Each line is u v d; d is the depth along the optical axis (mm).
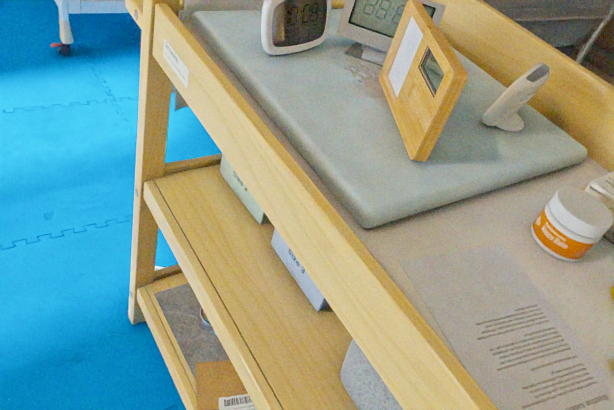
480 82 876
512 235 638
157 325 1158
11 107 1805
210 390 1073
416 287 534
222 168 1049
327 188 616
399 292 476
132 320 1297
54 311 1296
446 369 429
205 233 943
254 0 969
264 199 623
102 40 2265
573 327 549
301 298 890
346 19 807
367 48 825
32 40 2133
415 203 597
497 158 708
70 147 1733
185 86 746
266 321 839
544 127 812
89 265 1418
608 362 526
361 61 821
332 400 768
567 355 518
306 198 547
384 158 640
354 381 748
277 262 935
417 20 674
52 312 1293
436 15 792
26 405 1123
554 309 561
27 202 1522
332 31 877
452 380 424
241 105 635
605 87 799
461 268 572
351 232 519
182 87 757
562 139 798
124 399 1183
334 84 745
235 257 919
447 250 589
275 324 839
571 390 488
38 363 1194
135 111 1959
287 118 656
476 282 562
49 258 1403
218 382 1089
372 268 490
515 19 2364
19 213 1486
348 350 756
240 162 655
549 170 750
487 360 489
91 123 1847
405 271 547
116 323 1313
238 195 1022
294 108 673
